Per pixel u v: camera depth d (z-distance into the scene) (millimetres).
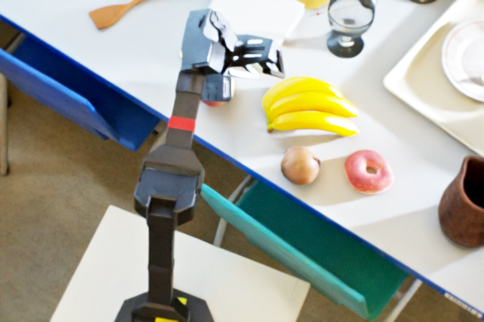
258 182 2401
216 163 2928
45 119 2982
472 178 1991
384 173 2078
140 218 2174
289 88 2098
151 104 2163
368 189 2065
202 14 1850
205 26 1836
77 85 2502
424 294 2772
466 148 2126
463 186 2026
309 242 2339
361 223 2055
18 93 3017
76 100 2068
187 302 2089
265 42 1909
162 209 1734
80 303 2096
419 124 2148
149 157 1774
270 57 1895
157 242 1774
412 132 2140
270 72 1931
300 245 2335
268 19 2217
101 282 2115
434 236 2045
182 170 1777
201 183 1768
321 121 2061
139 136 2447
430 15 2259
